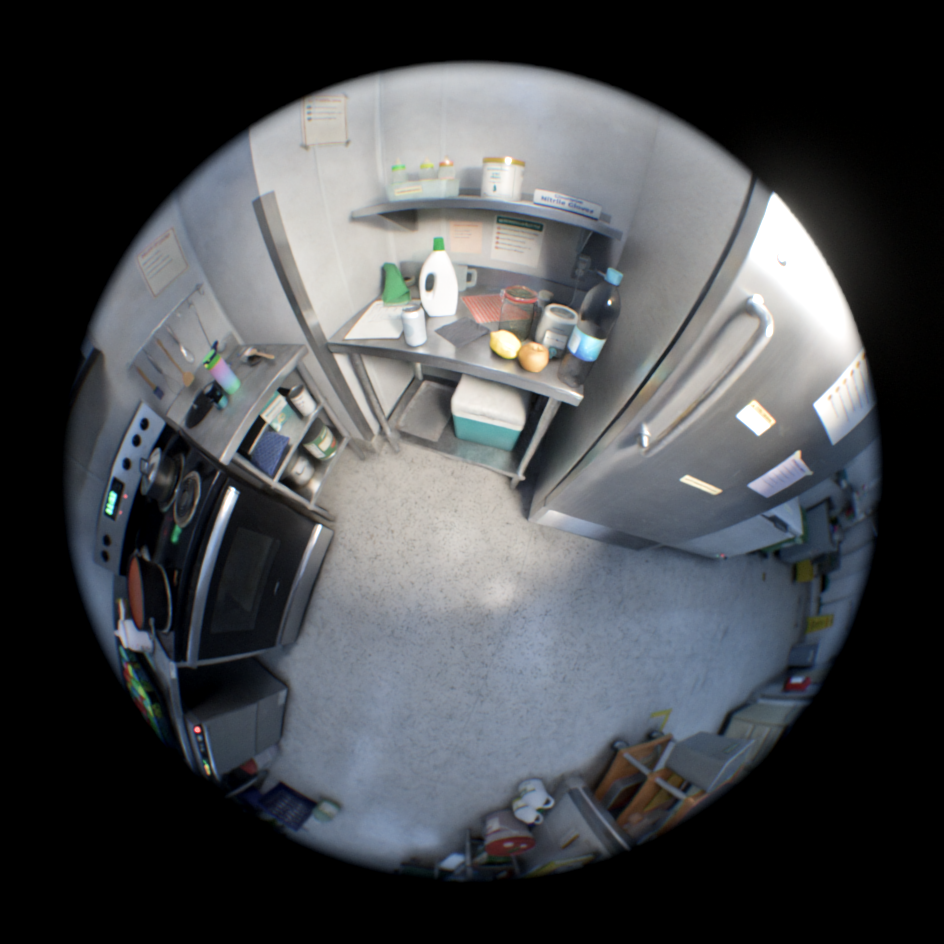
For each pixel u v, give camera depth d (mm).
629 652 1021
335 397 1029
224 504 481
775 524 513
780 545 941
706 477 444
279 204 231
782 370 140
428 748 763
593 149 207
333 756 625
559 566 1266
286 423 904
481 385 1083
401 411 1376
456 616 1142
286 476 939
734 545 913
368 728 791
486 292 851
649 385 360
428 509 1384
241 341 756
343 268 632
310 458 1113
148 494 314
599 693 917
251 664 774
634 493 645
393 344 677
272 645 750
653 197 229
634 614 1126
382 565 1237
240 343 761
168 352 368
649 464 506
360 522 1332
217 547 445
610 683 941
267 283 456
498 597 1192
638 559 1274
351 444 1305
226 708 318
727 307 148
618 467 567
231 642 491
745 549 896
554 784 580
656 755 448
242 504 593
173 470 429
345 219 480
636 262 417
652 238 302
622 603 1161
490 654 1056
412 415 1363
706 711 637
